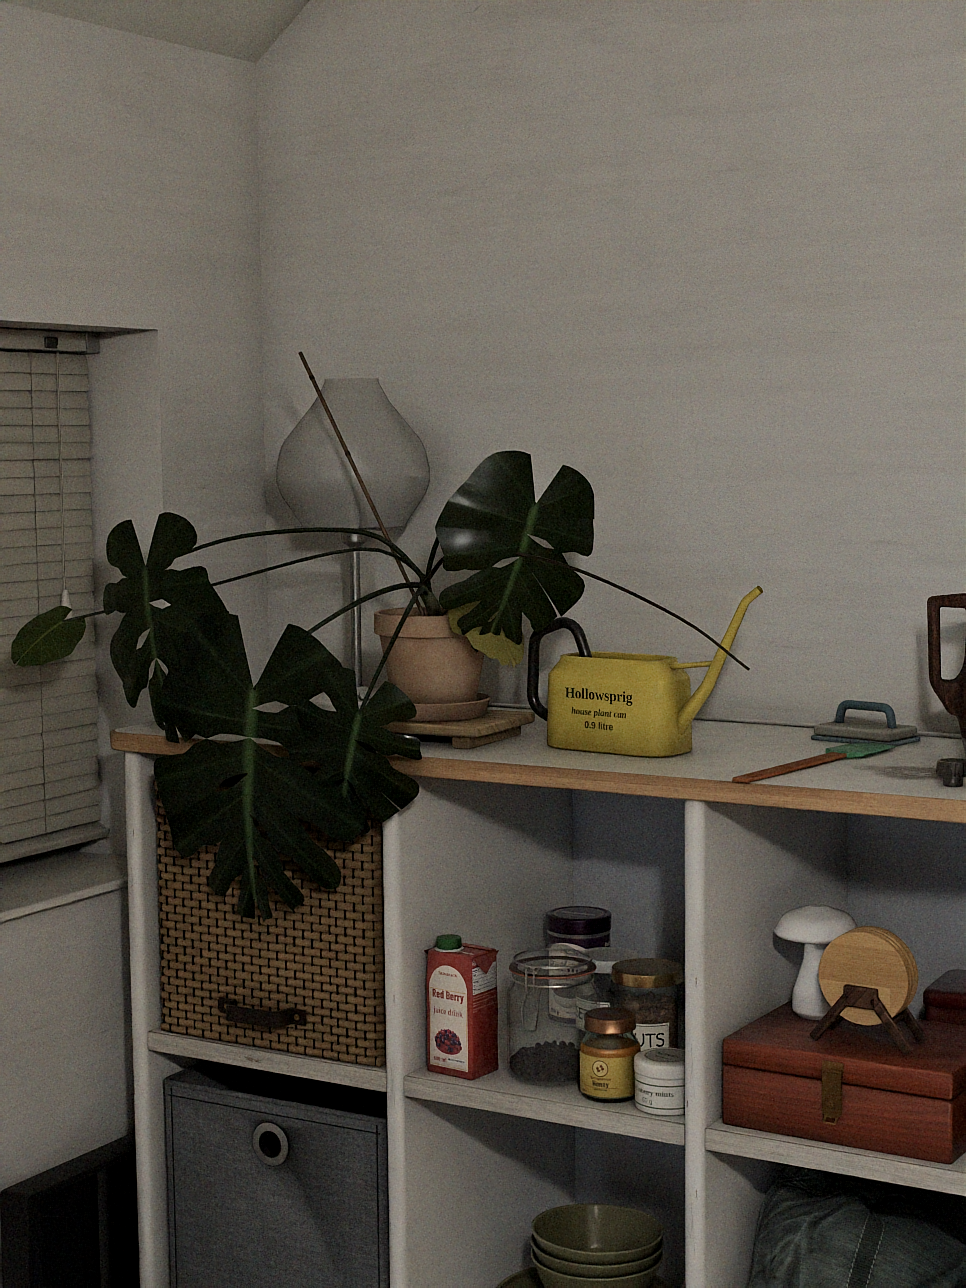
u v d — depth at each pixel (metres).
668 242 2.476
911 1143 2.001
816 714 2.434
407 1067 2.288
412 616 2.271
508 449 2.613
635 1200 2.596
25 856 2.585
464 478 2.650
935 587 2.347
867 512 2.380
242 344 2.756
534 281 2.573
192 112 2.648
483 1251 2.447
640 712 2.180
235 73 2.719
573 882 2.599
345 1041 2.324
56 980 2.498
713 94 2.429
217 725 2.273
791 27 2.373
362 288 2.703
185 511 2.669
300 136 2.730
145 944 2.457
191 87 2.644
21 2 2.374
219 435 2.722
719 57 2.421
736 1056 2.093
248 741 2.260
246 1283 2.432
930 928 2.366
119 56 2.525
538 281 2.570
